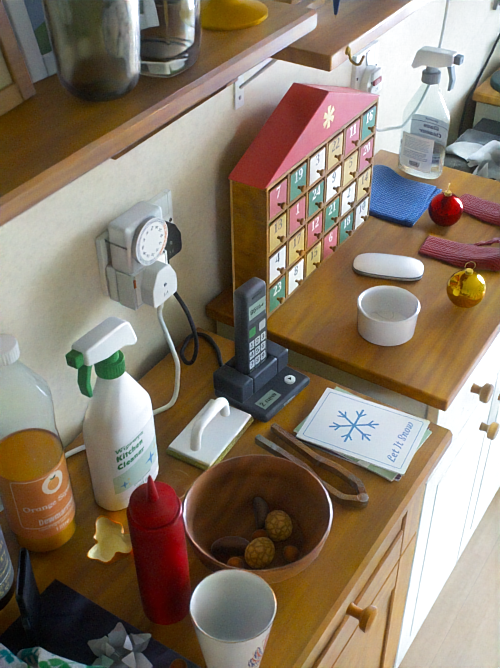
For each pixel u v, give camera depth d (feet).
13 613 3.175
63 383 3.762
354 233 5.070
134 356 4.167
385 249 4.940
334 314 4.492
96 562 3.340
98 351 3.061
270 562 3.258
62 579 3.283
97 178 3.489
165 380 4.124
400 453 3.720
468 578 6.356
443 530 5.242
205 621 2.951
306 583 3.256
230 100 4.116
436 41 6.071
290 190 4.200
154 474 3.616
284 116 4.176
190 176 4.048
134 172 3.680
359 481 3.581
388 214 5.181
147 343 4.225
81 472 3.690
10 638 3.094
